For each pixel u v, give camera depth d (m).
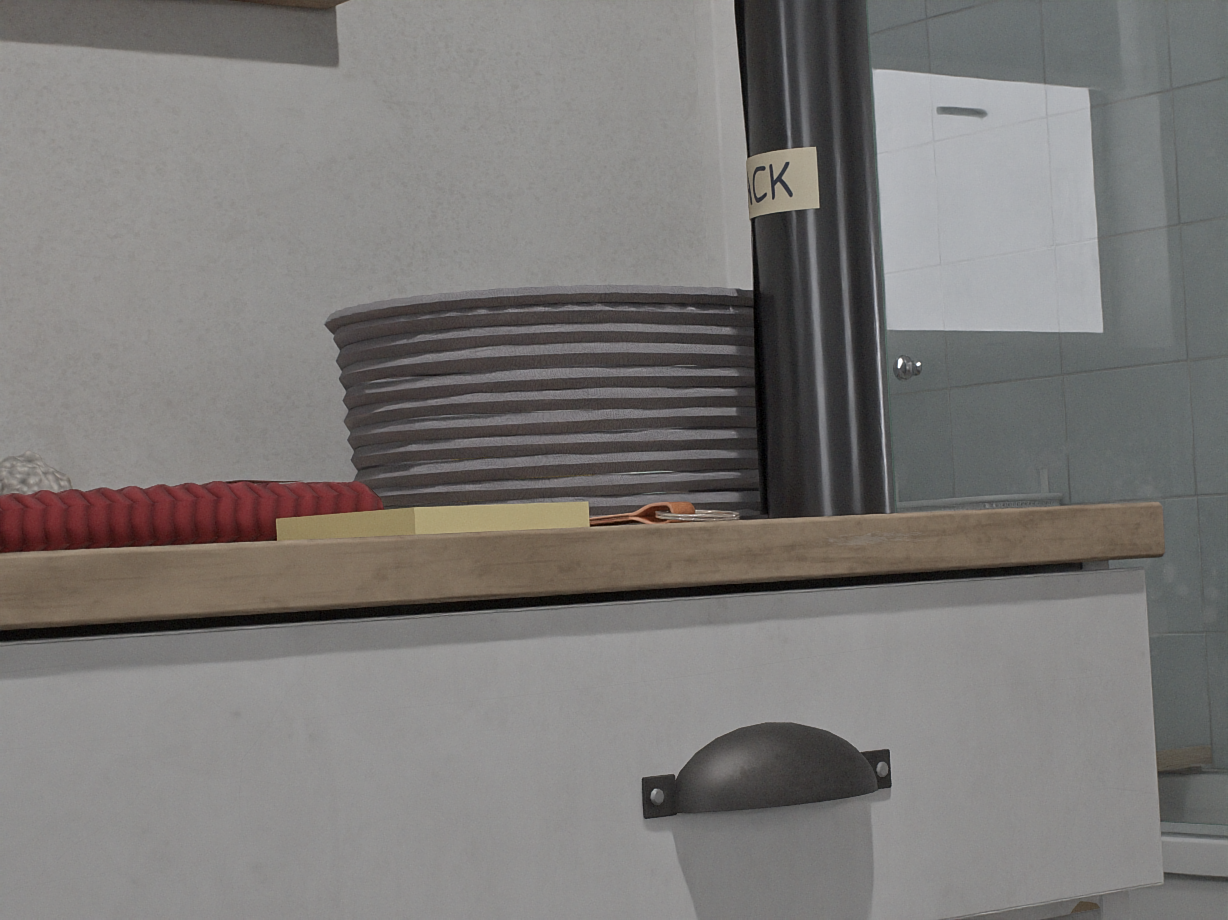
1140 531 1.075
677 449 1.106
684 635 0.938
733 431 1.128
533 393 1.078
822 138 1.071
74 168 1.185
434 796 0.872
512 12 1.335
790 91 1.073
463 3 1.317
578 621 0.911
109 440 1.187
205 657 0.824
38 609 0.785
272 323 1.241
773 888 0.956
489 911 0.882
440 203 1.302
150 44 1.212
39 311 1.171
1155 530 1.080
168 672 0.816
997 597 1.033
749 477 1.138
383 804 0.860
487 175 1.320
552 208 1.342
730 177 1.395
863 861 0.983
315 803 0.845
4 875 0.781
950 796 1.011
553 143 1.345
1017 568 1.119
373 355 1.106
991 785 1.024
